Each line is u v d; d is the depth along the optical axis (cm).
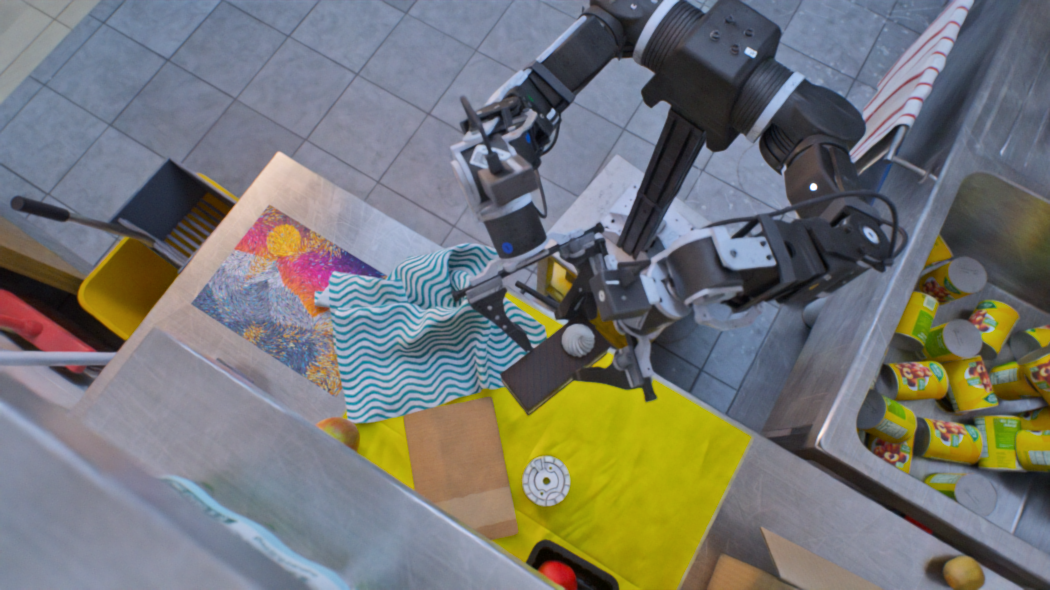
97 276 161.2
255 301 102.2
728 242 53.5
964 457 117.9
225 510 45.9
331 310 100.7
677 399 98.3
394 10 225.8
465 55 220.7
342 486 50.6
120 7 225.1
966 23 200.7
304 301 102.2
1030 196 109.9
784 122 77.7
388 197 205.3
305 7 225.8
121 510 18.1
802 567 75.7
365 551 49.3
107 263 161.7
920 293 125.8
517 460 95.5
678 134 96.2
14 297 135.9
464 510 92.2
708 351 192.1
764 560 92.0
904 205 120.7
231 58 219.6
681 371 190.3
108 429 51.7
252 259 104.2
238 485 50.6
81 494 18.2
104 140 210.1
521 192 54.3
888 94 144.2
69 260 175.9
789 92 77.0
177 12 224.7
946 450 117.6
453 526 49.9
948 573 89.1
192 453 51.2
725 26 77.5
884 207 131.8
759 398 168.2
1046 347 116.7
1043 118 114.0
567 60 80.6
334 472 50.9
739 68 75.9
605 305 54.0
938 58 124.6
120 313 169.8
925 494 94.9
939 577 91.6
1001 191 112.4
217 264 104.0
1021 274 127.0
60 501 18.1
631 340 62.3
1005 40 117.7
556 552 87.4
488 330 97.8
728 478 95.1
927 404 126.8
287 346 100.1
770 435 165.5
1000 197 113.6
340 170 207.8
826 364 113.2
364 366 99.0
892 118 129.7
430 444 94.5
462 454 94.9
